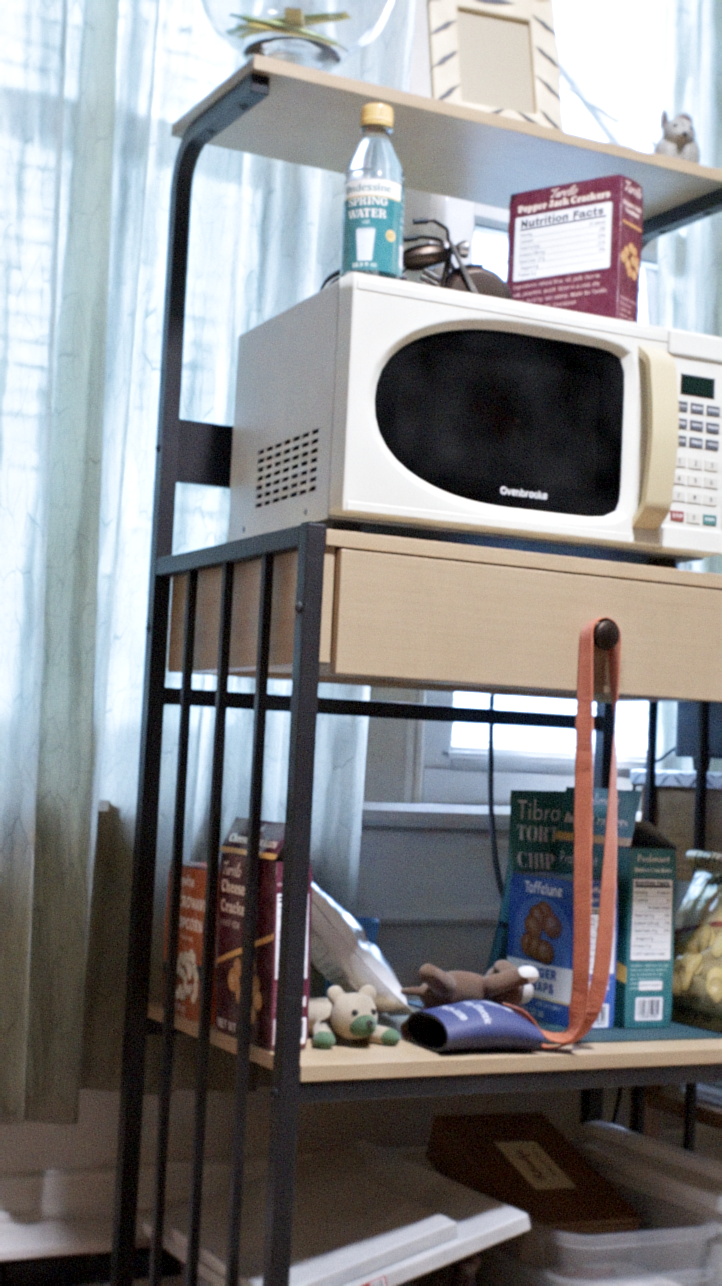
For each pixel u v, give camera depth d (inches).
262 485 74.19
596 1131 83.48
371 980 70.44
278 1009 63.26
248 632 70.19
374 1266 65.46
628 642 70.12
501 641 67.39
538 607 68.23
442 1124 81.45
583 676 68.60
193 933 73.09
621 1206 77.44
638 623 70.38
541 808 80.82
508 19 81.94
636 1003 75.48
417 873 89.80
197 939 72.67
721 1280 74.30
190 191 79.40
